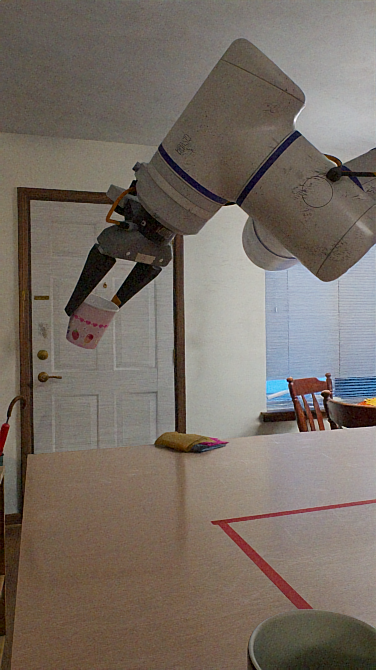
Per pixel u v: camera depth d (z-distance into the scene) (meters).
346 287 3.746
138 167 0.566
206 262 3.395
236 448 1.417
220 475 1.147
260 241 0.612
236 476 1.137
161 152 0.540
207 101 0.503
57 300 3.132
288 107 0.497
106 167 3.212
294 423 3.574
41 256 3.102
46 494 1.025
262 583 0.646
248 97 0.485
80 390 3.166
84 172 3.174
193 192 0.536
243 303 3.469
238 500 0.972
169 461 1.281
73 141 3.156
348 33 2.089
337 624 0.372
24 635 0.540
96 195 3.179
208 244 3.400
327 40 2.137
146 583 0.650
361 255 0.508
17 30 2.039
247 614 0.575
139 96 2.614
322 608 0.585
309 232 0.512
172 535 0.806
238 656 0.500
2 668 1.746
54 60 2.263
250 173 0.509
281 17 1.978
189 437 1.439
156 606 0.595
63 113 2.800
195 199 0.541
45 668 0.486
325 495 0.995
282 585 0.640
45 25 2.009
